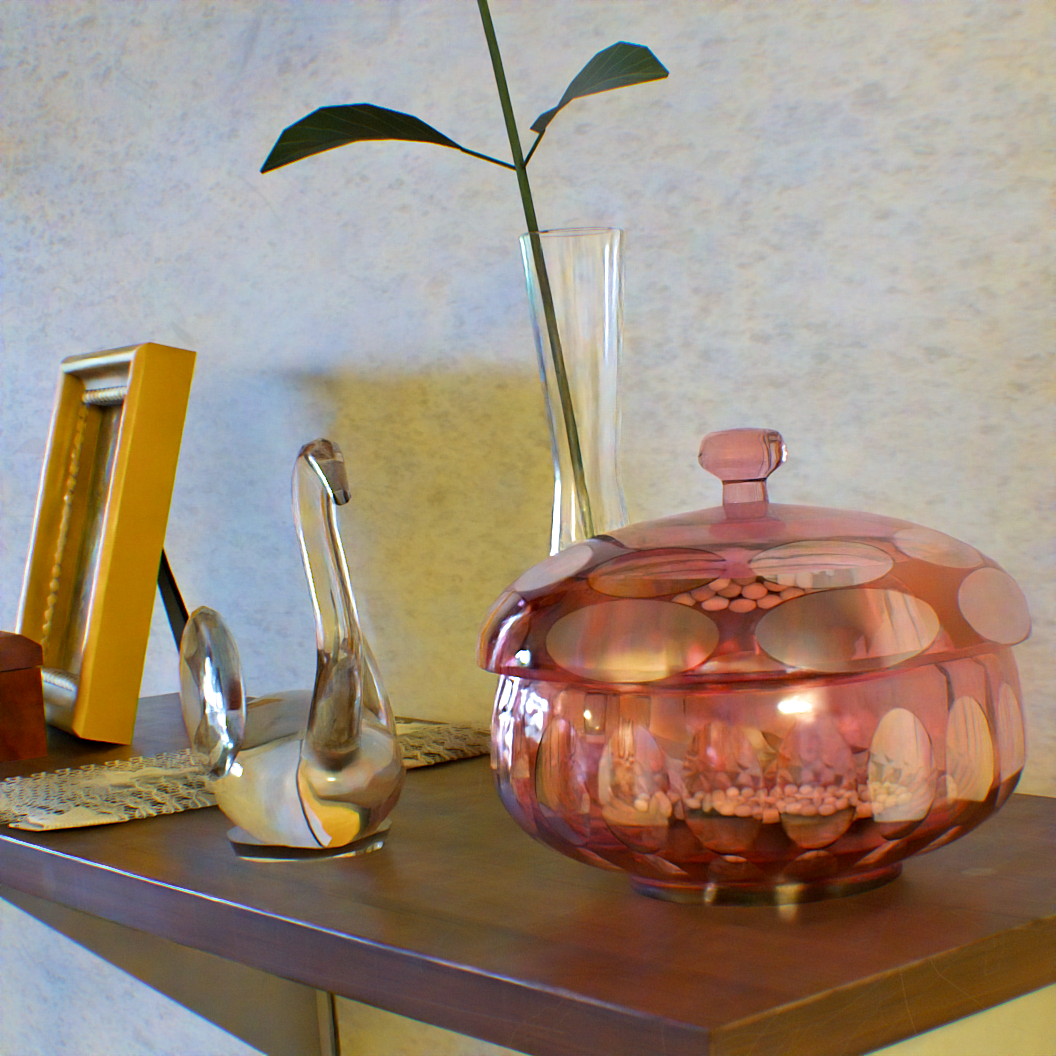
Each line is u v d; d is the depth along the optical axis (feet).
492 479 2.928
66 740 3.069
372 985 1.829
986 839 2.052
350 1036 3.331
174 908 2.084
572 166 2.744
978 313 2.266
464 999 1.728
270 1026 3.310
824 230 2.424
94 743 3.026
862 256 2.384
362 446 3.155
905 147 2.321
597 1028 1.601
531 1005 1.661
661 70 2.196
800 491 2.491
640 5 2.619
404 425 3.071
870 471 2.405
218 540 3.491
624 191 2.673
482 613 2.972
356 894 1.998
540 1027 1.655
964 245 2.272
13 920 4.252
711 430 2.595
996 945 1.704
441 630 3.048
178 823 2.395
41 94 3.843
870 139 2.358
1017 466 2.246
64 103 3.777
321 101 3.159
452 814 2.360
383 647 3.161
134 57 3.572
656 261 2.641
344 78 3.110
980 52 2.228
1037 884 1.856
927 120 2.293
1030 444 2.230
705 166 2.560
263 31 3.263
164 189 3.529
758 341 2.521
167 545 3.621
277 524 3.350
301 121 2.362
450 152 2.934
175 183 3.500
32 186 3.897
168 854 2.226
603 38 2.676
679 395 2.632
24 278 3.950
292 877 2.086
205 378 3.478
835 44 2.383
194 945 2.061
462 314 2.946
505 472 2.905
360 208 3.107
